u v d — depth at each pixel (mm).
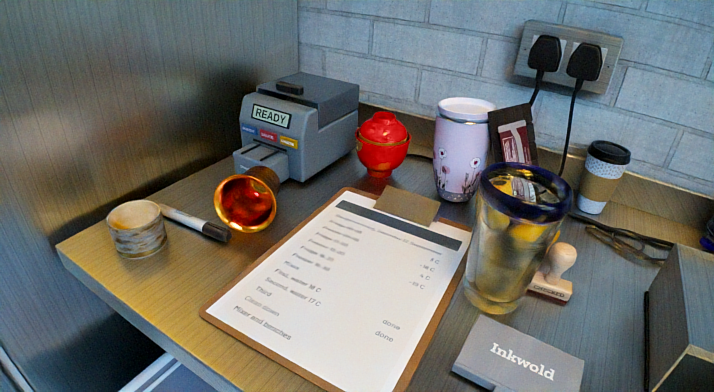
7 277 467
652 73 558
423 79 762
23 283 488
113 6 482
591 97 622
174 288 448
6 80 402
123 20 500
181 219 540
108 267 469
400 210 588
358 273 479
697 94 536
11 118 420
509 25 640
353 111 719
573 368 363
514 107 555
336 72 858
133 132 570
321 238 532
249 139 669
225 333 400
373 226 560
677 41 522
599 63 543
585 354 395
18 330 496
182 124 642
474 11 659
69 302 558
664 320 383
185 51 601
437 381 366
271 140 637
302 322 413
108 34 489
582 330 422
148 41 542
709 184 576
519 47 615
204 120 679
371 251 514
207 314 416
